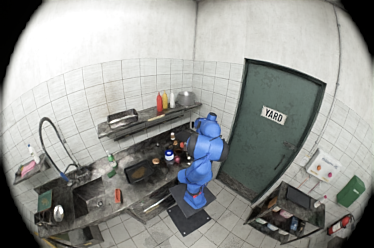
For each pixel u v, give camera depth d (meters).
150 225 1.106
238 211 1.355
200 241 0.956
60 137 0.501
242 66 0.969
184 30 1.071
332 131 0.408
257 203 1.276
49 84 0.320
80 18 0.265
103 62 0.668
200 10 0.966
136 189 0.862
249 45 0.816
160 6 0.705
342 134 0.304
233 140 1.484
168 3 0.729
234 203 1.498
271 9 0.445
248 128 1.260
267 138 1.096
